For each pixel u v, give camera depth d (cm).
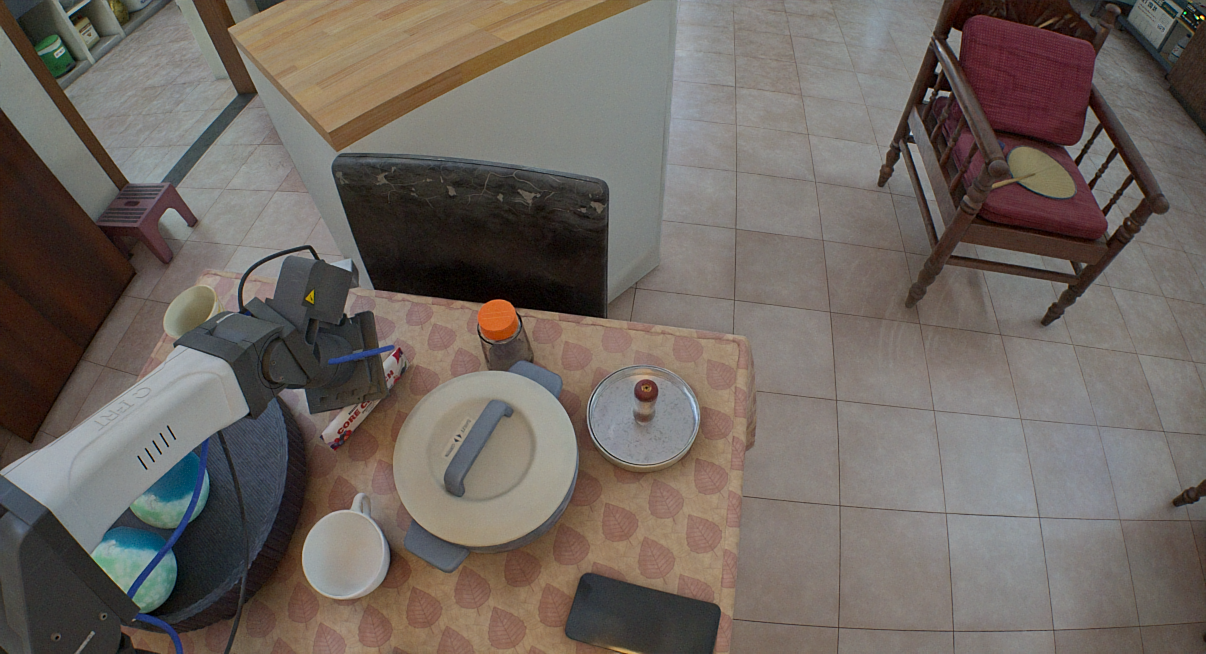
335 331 57.9
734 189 197.8
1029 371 148.7
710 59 252.9
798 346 158.4
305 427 66.9
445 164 68.6
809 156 208.5
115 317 174.8
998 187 131.2
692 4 291.1
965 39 137.8
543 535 58.7
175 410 32.7
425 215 73.6
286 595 54.4
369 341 60.4
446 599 54.7
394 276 84.3
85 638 23.7
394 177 70.5
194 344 37.2
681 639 50.9
